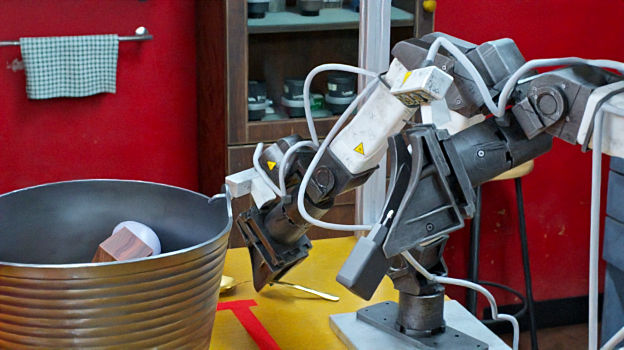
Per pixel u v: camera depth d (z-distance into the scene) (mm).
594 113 1099
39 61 3055
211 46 3094
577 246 3852
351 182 1642
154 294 1352
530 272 3820
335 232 3198
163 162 3317
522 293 3831
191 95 3292
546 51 3624
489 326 3818
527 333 3854
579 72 1144
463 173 1154
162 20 3210
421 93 1146
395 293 1841
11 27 3088
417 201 1154
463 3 3491
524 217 3446
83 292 1320
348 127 1618
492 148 1172
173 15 3217
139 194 1616
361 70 1576
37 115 3169
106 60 3119
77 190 1610
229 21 2937
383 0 1948
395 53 1523
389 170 3193
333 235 3199
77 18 3136
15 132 3162
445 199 1157
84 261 1622
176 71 3260
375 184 2044
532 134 1150
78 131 3216
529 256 3802
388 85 1556
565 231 3822
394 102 1566
